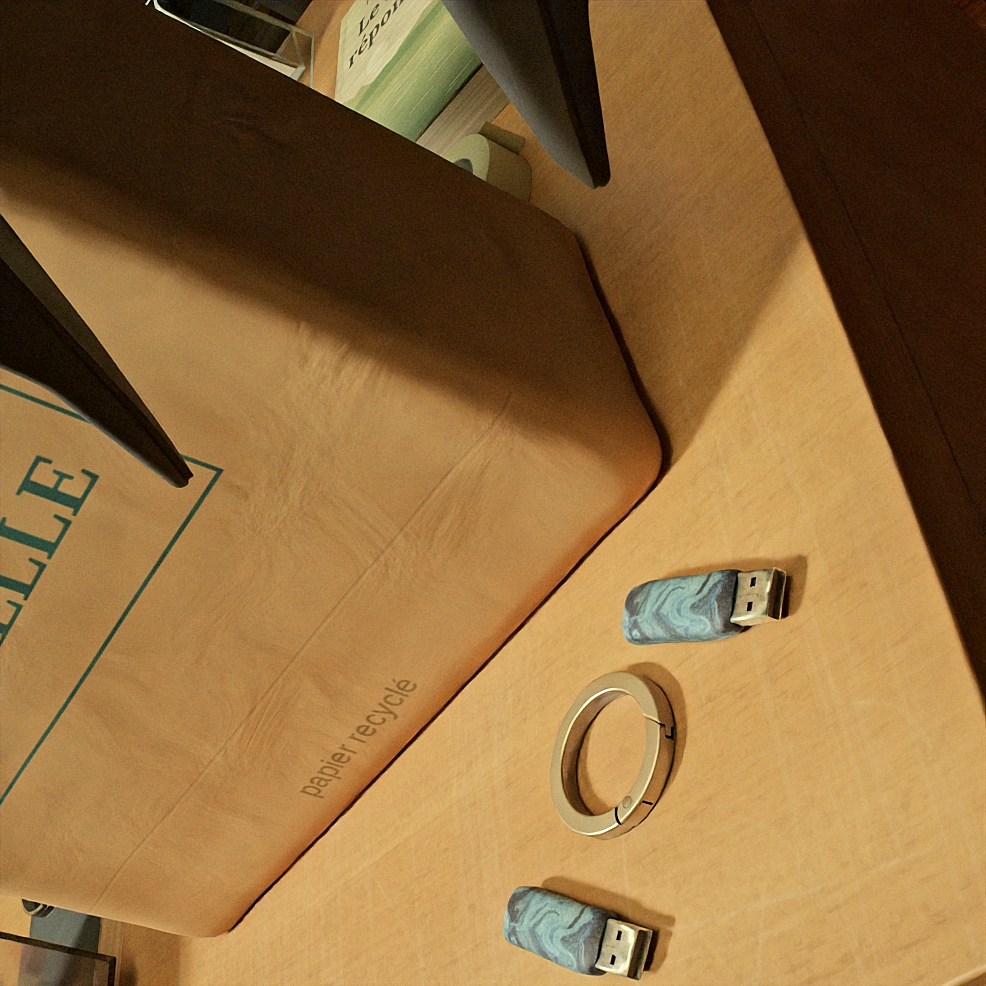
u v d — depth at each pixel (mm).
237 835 429
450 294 344
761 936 269
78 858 425
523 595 372
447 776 389
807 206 354
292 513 339
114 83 316
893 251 380
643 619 326
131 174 286
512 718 372
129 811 410
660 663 328
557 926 310
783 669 292
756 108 381
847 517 292
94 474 318
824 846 264
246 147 334
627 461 345
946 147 519
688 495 343
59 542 329
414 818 396
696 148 396
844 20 549
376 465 333
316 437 324
